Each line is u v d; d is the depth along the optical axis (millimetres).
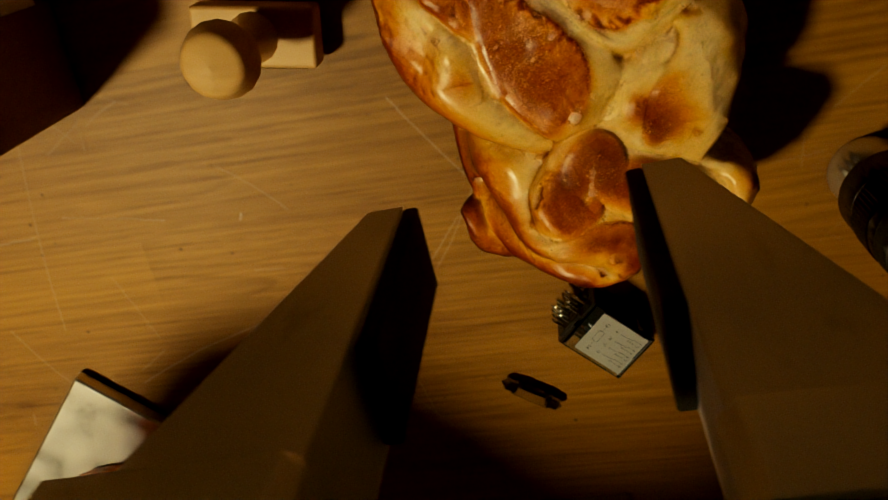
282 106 380
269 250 414
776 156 365
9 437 487
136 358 452
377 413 80
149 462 66
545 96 294
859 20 337
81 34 376
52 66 367
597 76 289
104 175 406
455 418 446
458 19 287
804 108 355
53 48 369
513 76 293
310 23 344
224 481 57
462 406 442
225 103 382
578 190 306
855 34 340
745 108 357
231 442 65
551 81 292
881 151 332
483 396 438
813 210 374
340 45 365
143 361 452
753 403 52
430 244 402
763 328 63
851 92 350
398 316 87
